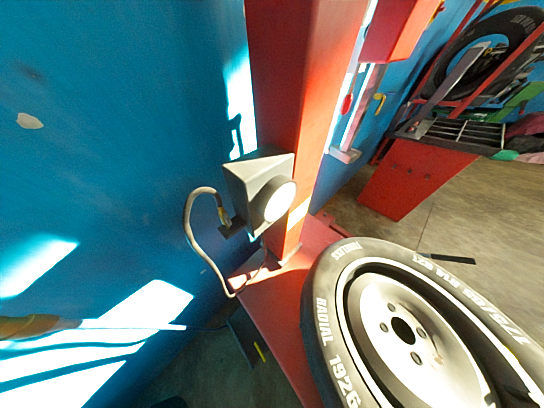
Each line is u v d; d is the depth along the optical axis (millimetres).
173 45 265
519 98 2027
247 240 856
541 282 1304
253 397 874
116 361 601
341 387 354
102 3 212
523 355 406
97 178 284
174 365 962
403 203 1530
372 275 540
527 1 2582
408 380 382
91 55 221
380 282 517
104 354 538
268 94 279
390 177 1492
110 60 232
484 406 368
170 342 833
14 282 294
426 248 1469
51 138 233
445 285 497
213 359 969
